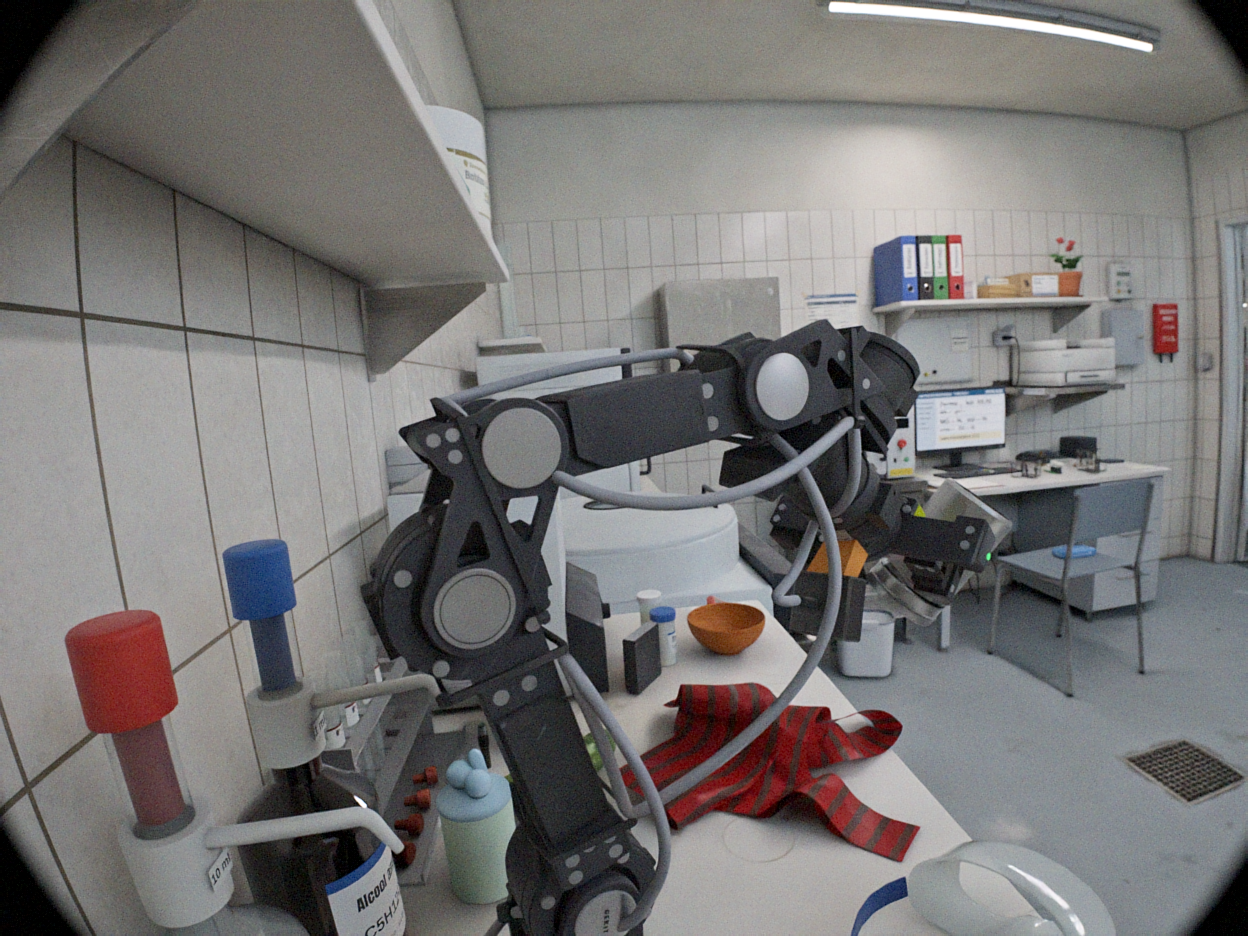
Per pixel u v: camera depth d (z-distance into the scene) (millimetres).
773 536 513
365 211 581
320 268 777
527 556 289
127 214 399
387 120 389
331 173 471
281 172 454
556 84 2771
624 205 3094
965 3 2111
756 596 1218
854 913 458
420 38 1477
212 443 504
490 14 2154
